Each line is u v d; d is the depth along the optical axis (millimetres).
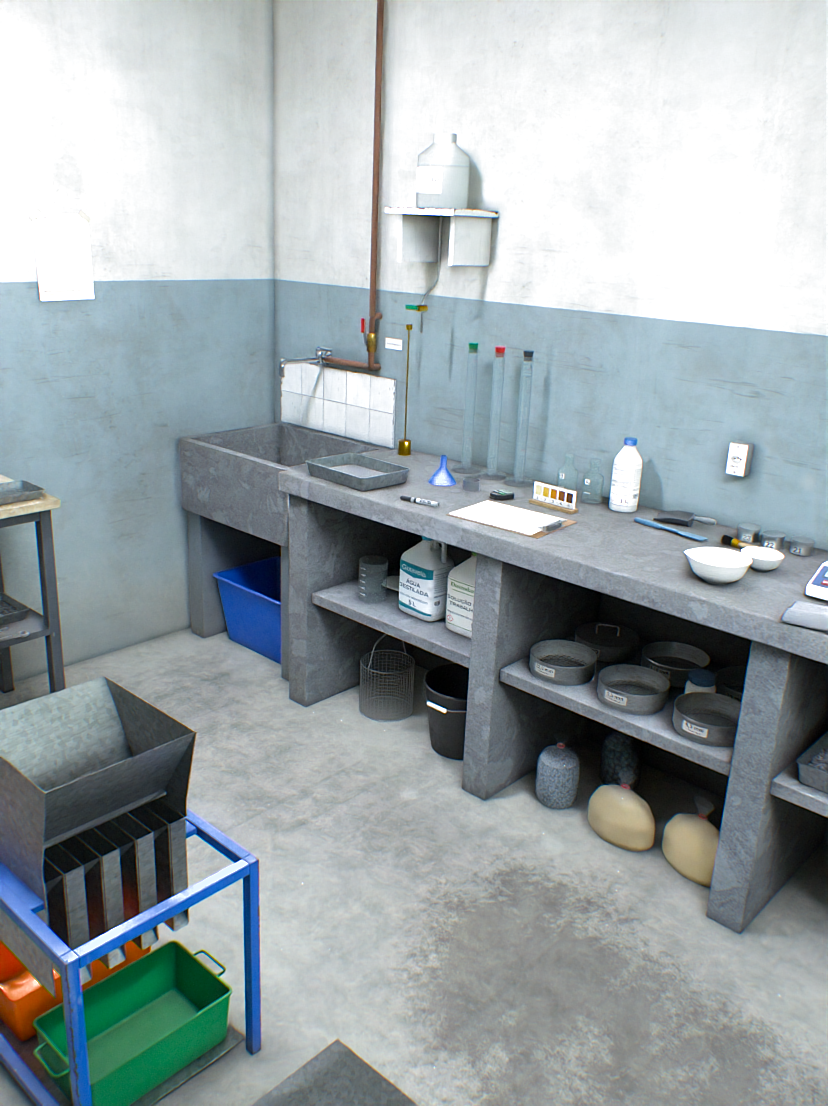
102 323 3640
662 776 3284
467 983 2346
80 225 3483
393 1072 2090
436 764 3297
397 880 2704
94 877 1933
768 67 2630
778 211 2692
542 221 3212
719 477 2976
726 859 2529
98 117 3436
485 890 2679
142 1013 2169
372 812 3012
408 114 3498
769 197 2700
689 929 2562
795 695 2394
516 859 2817
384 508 3076
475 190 3368
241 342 4134
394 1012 2250
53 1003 2111
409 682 3882
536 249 3250
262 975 2343
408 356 3623
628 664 3038
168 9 3529
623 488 3053
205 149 3781
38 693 3664
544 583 3038
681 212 2882
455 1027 2215
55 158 3359
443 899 2636
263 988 2303
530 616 3025
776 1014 2293
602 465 3252
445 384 3646
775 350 2778
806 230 2652
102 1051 2067
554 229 3187
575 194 3108
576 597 3209
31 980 2249
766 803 2436
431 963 2405
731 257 2808
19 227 3326
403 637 3230
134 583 4033
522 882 2719
